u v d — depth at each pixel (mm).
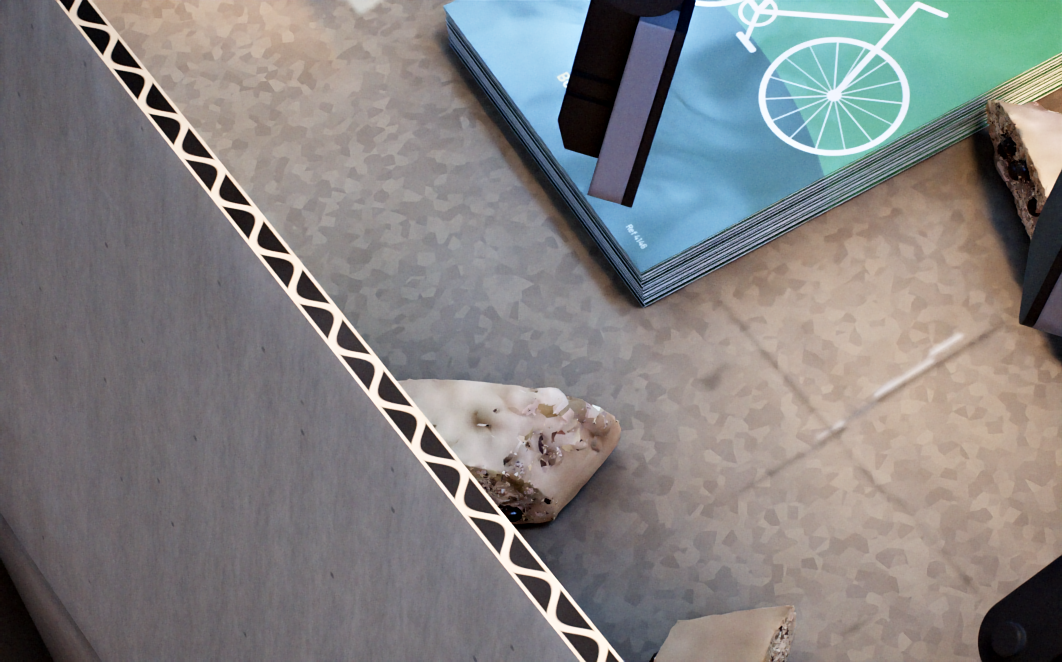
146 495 340
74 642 403
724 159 673
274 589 314
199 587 336
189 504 328
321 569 299
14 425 374
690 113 682
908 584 622
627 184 391
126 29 733
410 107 710
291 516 301
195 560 333
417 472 268
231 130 711
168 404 321
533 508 632
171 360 315
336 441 282
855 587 623
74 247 328
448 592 272
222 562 326
